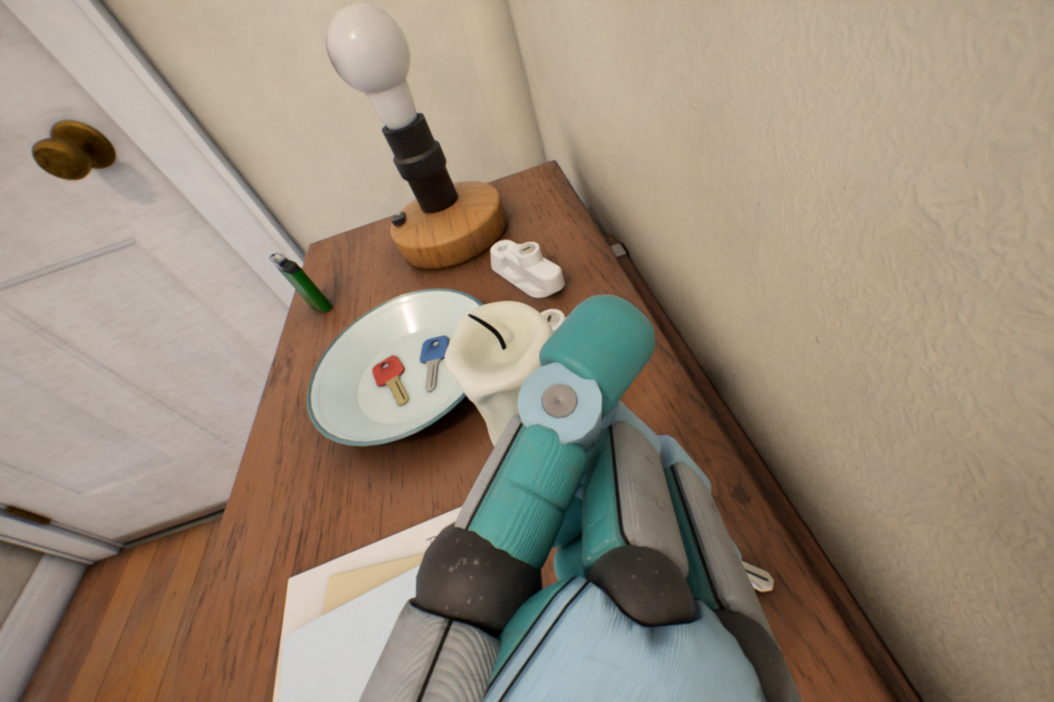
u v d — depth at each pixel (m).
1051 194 0.079
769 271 0.179
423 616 0.067
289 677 0.198
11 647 1.038
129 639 1.060
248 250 0.731
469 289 0.380
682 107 0.205
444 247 0.392
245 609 0.233
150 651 1.028
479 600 0.067
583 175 0.489
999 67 0.080
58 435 0.929
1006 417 0.101
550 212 0.436
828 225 0.137
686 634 0.057
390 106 0.341
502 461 0.079
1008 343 0.095
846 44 0.109
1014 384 0.096
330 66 0.601
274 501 0.276
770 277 0.180
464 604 0.067
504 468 0.078
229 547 0.261
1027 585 0.110
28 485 1.006
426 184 0.387
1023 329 0.091
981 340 0.101
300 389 0.343
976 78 0.084
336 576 0.228
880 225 0.117
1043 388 0.091
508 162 0.751
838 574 0.210
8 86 0.540
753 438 0.257
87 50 0.520
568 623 0.059
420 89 0.646
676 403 0.256
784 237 0.161
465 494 0.248
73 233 0.669
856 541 0.183
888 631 0.183
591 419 0.081
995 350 0.098
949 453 0.120
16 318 0.740
